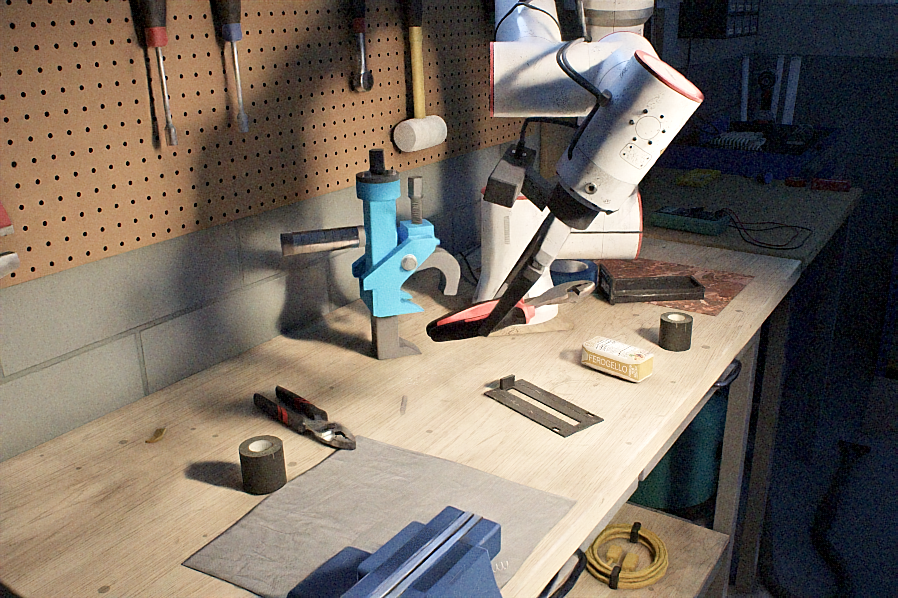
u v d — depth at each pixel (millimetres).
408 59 1519
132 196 1082
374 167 1200
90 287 1080
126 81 1044
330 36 1338
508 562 816
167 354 1207
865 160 3433
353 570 697
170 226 1142
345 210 1484
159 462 1008
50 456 1023
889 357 3187
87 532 873
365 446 1036
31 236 974
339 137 1400
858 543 2258
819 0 3355
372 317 1286
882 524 2336
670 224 1973
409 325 1424
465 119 1712
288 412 1093
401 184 1609
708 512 2324
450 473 974
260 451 934
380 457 1011
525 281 831
